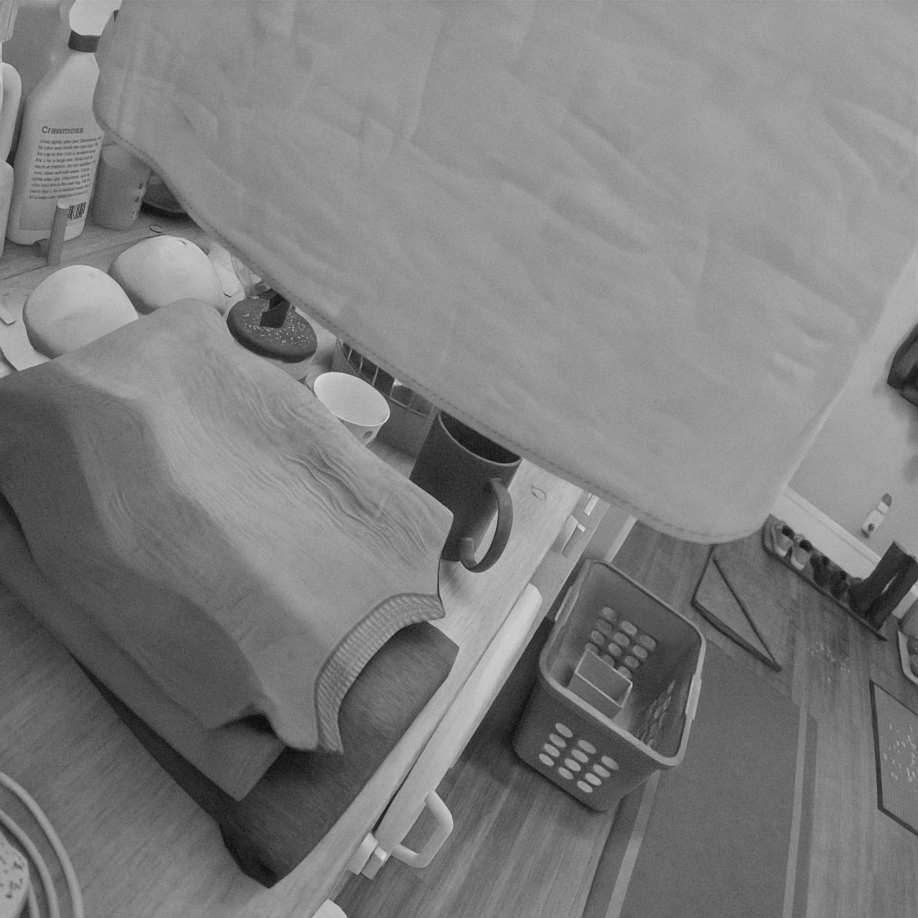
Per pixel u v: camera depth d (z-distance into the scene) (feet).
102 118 1.405
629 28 1.010
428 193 1.206
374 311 1.311
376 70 1.172
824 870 6.288
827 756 7.625
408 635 1.824
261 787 1.352
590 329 1.185
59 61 2.220
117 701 1.364
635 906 5.236
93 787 1.276
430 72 1.144
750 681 8.007
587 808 5.812
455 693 1.887
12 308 2.128
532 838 5.383
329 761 1.460
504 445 1.306
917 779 7.974
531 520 2.603
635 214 1.100
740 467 1.148
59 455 1.376
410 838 4.965
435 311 1.269
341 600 1.711
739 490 1.165
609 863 5.450
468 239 1.206
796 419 1.112
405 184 1.216
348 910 4.373
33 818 1.167
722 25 0.961
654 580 8.708
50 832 1.149
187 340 1.873
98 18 2.199
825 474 10.999
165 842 1.271
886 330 10.012
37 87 2.208
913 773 8.024
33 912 1.029
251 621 1.519
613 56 1.032
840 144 0.953
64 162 2.380
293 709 1.423
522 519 2.583
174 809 1.329
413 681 1.702
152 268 2.480
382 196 1.236
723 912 5.492
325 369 2.735
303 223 1.309
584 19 1.029
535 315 1.209
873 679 9.299
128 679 1.269
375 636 1.703
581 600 6.871
